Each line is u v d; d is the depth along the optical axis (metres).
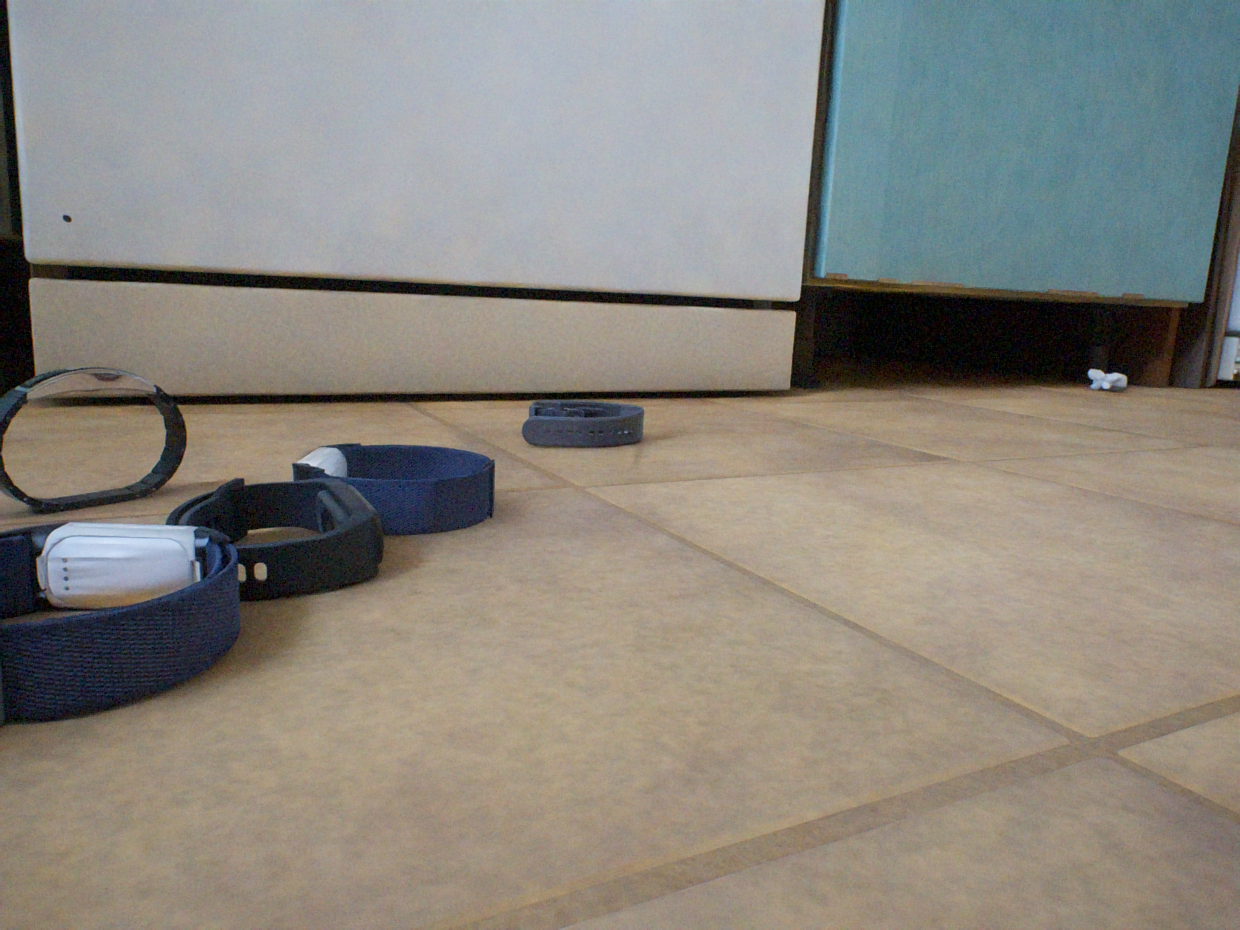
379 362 0.652
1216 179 1.085
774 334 0.815
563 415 0.533
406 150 0.629
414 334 0.660
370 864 0.140
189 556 0.232
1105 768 0.180
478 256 0.668
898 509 0.401
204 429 0.513
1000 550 0.341
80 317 0.559
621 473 0.449
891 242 0.860
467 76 0.640
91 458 0.421
